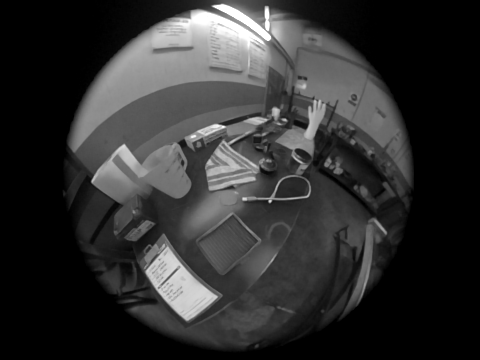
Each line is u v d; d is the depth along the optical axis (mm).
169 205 246
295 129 646
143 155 302
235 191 281
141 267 93
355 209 829
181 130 416
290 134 564
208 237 185
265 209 241
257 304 344
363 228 536
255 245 162
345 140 711
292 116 546
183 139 446
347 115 678
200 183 304
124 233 100
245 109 699
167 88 213
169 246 162
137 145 253
